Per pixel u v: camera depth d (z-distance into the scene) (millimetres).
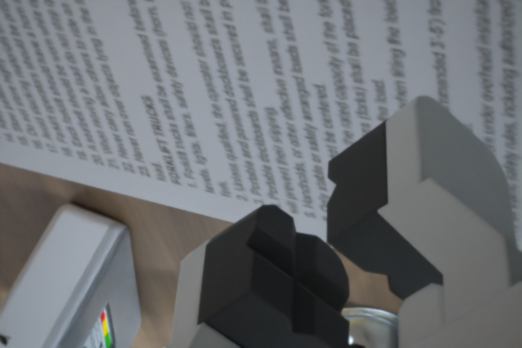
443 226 135
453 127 159
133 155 311
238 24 255
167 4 259
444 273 129
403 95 252
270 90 268
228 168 299
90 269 397
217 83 274
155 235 410
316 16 244
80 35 280
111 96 294
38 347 382
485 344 107
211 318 161
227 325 162
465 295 125
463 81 242
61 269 397
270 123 278
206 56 268
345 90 258
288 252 169
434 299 128
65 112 308
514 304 108
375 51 245
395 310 387
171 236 406
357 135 269
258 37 256
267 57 260
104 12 270
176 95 283
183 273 172
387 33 239
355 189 153
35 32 286
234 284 161
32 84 304
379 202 148
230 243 168
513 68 233
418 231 138
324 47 250
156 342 477
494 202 156
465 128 161
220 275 165
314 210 298
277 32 252
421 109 154
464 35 231
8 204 435
